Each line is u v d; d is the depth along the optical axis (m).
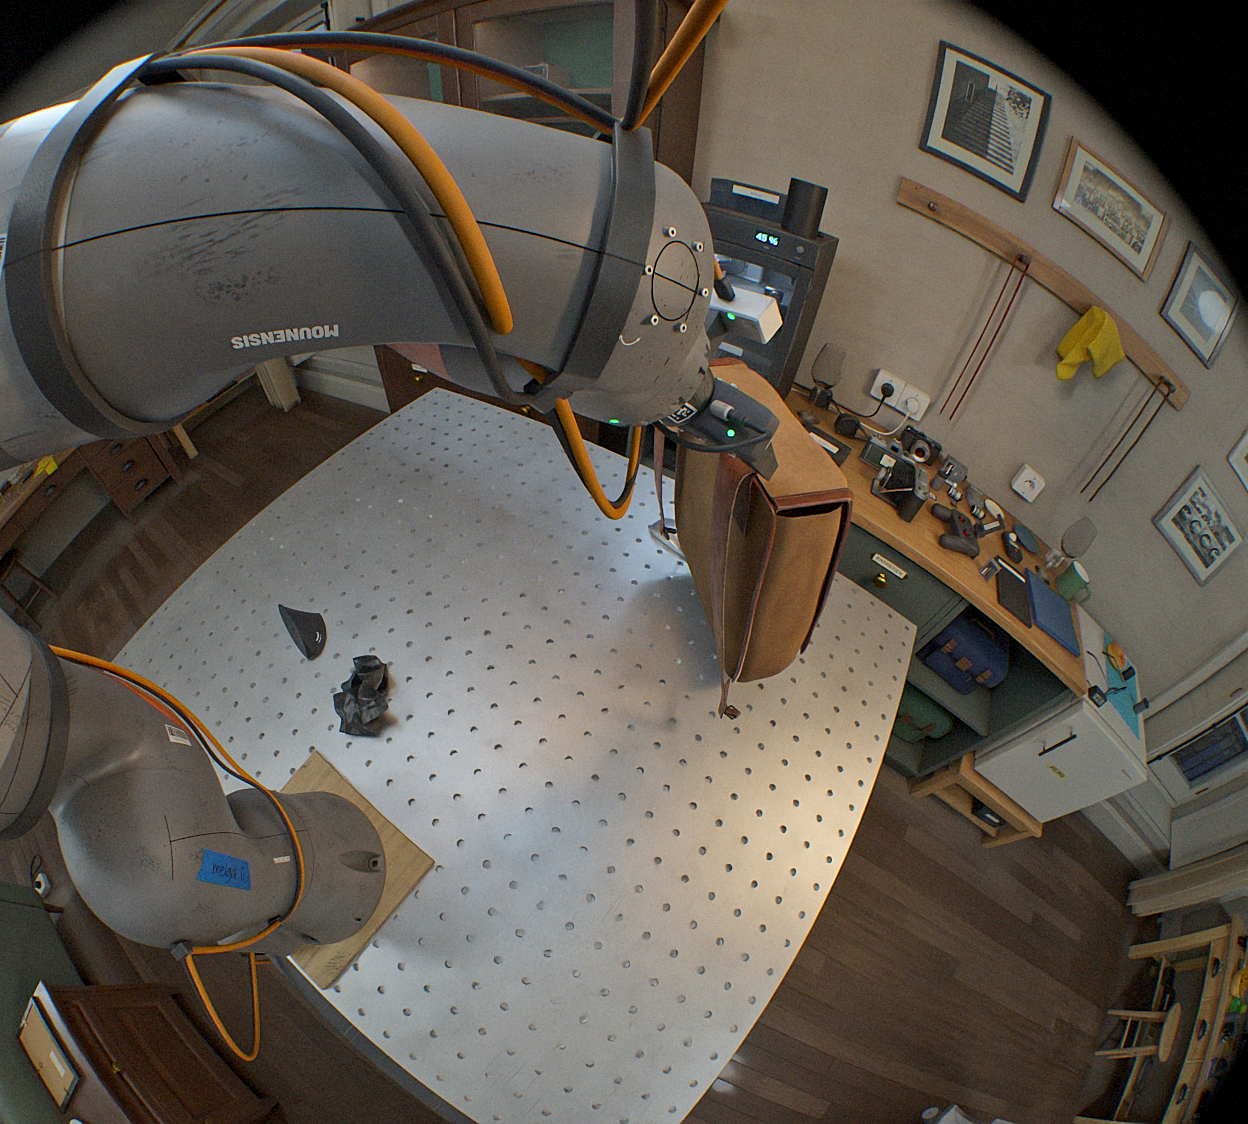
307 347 0.103
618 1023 0.539
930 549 0.824
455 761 0.726
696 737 0.750
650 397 0.222
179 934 0.259
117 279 0.055
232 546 0.966
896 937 1.163
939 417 0.911
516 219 0.086
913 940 1.147
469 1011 0.549
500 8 0.298
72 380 0.064
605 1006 0.552
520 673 0.796
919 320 0.748
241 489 2.227
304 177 0.060
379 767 0.721
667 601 0.862
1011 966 1.011
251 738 0.742
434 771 0.718
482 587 0.881
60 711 0.177
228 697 0.779
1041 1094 0.650
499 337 0.118
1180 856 0.676
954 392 0.824
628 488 0.263
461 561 0.918
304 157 0.056
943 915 1.171
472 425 1.139
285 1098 0.953
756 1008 0.534
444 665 0.805
